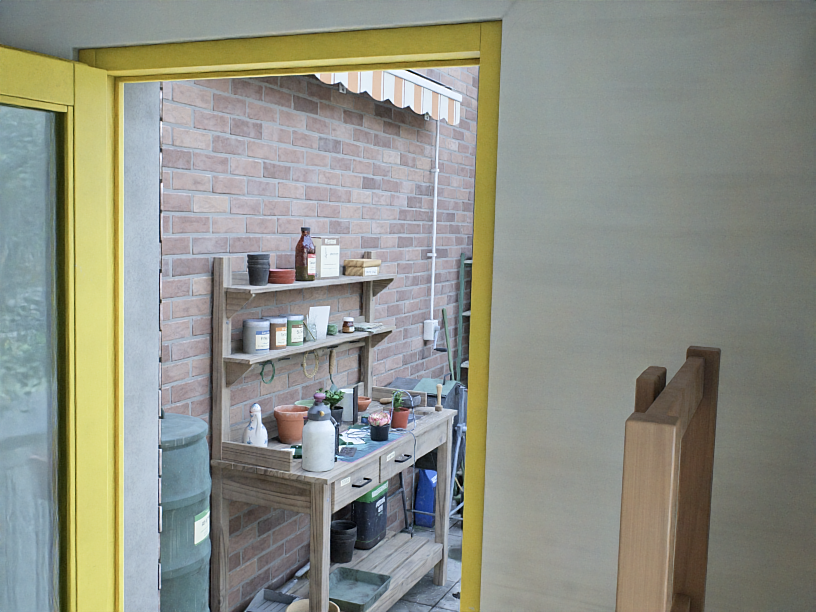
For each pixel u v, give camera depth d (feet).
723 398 4.489
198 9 5.614
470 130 18.727
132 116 6.662
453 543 15.985
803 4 4.211
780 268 4.336
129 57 5.946
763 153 4.330
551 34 4.711
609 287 4.683
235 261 10.981
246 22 5.477
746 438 4.458
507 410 4.965
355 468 10.655
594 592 4.836
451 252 18.107
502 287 4.925
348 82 12.141
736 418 4.470
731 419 4.480
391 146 15.072
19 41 6.249
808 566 4.382
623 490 2.498
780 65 4.271
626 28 4.552
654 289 4.589
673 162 4.505
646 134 4.549
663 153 4.522
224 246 10.744
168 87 9.595
